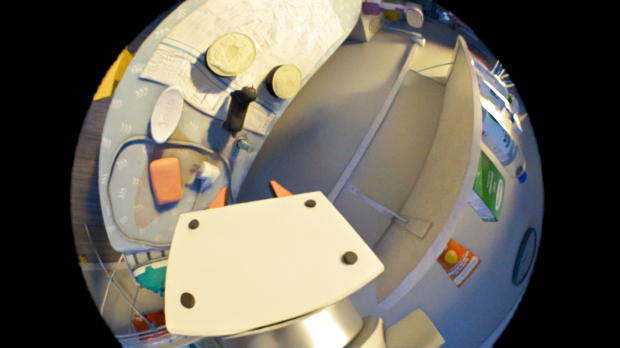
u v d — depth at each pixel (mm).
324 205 77
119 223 78
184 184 209
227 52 98
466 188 74
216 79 137
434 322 182
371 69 326
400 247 164
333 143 386
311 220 66
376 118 320
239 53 112
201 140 195
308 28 145
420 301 235
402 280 102
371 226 331
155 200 158
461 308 136
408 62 241
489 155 136
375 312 293
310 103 428
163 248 205
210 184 247
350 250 54
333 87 392
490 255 118
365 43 321
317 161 406
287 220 64
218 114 189
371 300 306
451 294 182
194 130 171
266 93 235
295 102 457
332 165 385
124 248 89
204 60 91
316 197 83
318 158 405
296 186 431
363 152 337
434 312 197
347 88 369
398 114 299
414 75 251
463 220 205
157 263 190
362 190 347
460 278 92
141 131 80
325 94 404
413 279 96
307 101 434
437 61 171
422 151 273
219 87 153
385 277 142
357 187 347
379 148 329
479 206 89
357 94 354
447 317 159
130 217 106
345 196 366
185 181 208
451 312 157
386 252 206
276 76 197
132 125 58
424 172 235
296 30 139
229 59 110
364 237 337
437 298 207
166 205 186
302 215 68
